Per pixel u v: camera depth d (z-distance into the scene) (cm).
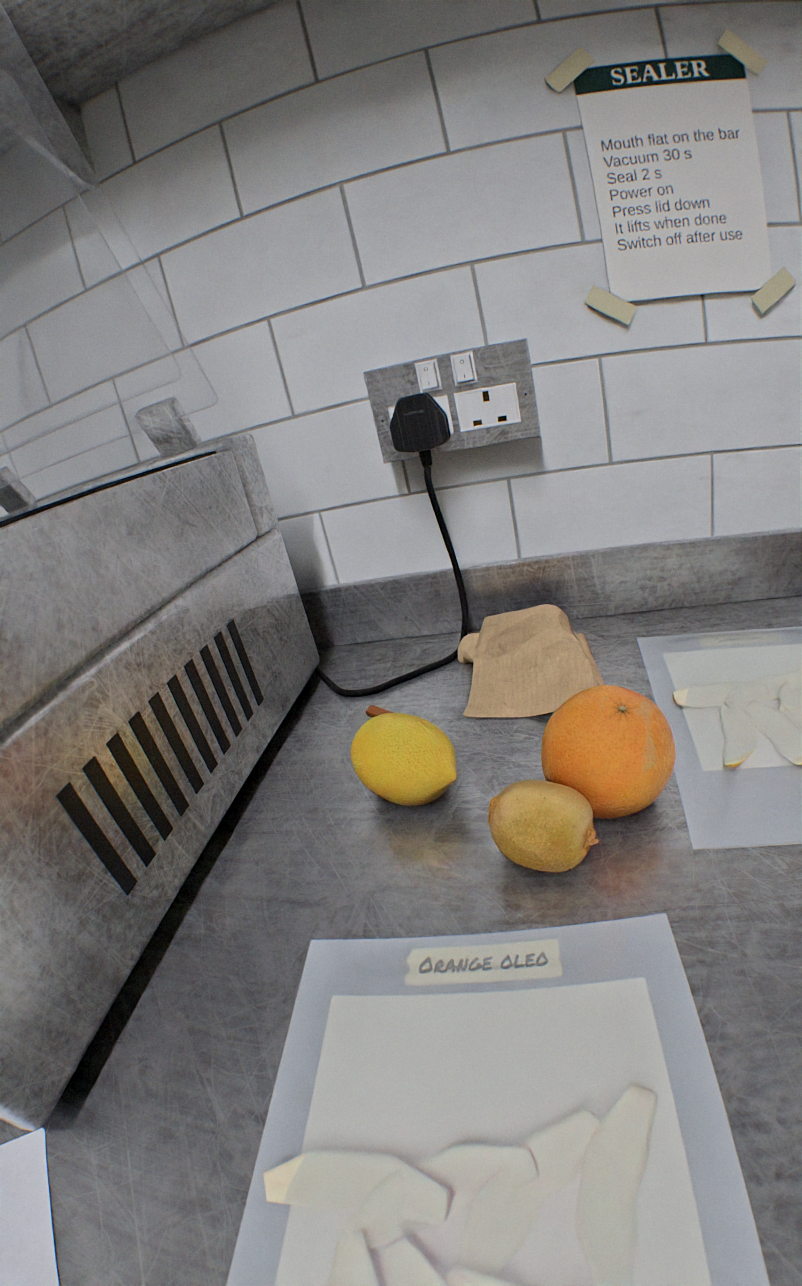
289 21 31.4
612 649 45.7
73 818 21.7
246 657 38.5
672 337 40.9
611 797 25.8
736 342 40.0
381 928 25.7
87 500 24.3
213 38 32.5
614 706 26.8
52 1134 17.2
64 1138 17.0
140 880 25.2
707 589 48.4
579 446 47.4
